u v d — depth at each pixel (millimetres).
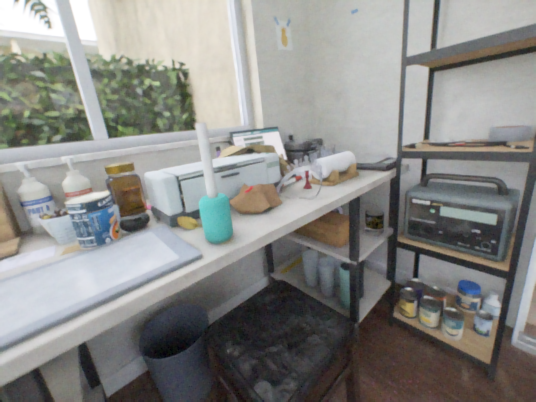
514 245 727
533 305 1164
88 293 371
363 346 1050
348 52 1302
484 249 799
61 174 775
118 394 960
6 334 305
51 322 320
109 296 362
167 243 515
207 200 485
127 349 989
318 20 1385
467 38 940
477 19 907
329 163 855
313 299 729
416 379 899
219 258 457
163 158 981
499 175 970
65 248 562
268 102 1311
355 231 886
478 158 739
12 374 282
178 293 1108
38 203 670
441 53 742
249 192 659
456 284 1189
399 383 892
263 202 651
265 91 1286
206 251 481
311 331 612
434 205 879
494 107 932
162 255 465
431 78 1040
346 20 1267
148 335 910
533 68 835
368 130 1327
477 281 1119
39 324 317
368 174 958
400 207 1301
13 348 294
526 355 942
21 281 426
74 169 796
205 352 871
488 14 883
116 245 531
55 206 716
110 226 563
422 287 1112
